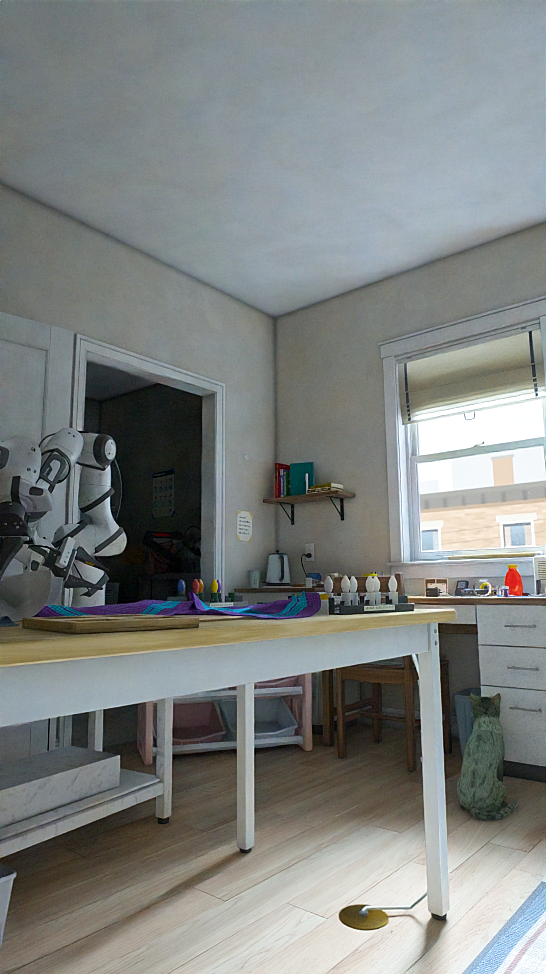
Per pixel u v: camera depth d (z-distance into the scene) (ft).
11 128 8.718
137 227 11.214
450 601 9.307
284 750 10.256
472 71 7.805
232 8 6.920
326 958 4.421
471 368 11.732
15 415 9.169
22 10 6.893
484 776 7.284
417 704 11.569
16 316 9.357
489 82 7.979
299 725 10.523
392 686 11.937
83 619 3.070
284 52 7.517
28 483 4.708
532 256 11.185
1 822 5.621
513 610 8.719
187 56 7.561
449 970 4.253
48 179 9.844
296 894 5.383
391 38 7.323
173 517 18.522
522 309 11.121
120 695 2.891
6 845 5.394
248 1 6.836
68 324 10.611
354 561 12.818
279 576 13.072
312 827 6.916
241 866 5.944
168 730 7.224
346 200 10.478
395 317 12.888
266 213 10.832
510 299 11.356
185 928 4.839
